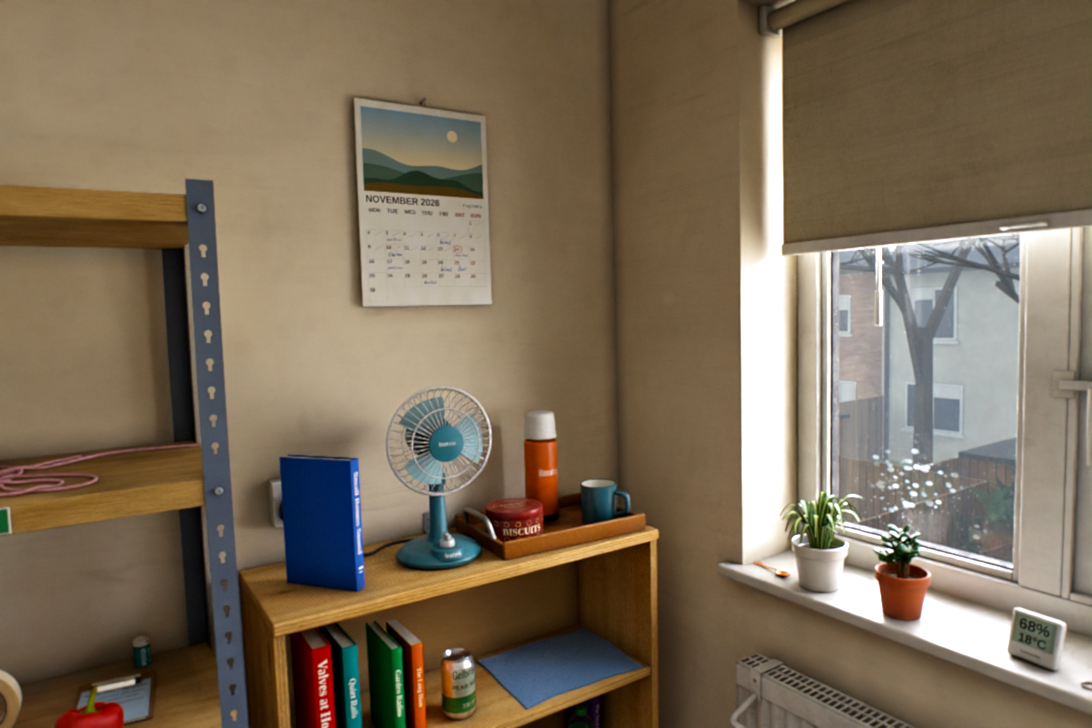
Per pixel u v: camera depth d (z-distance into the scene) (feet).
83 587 3.991
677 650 5.619
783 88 4.870
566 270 5.720
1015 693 3.515
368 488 4.896
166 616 4.234
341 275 4.726
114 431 4.045
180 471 3.306
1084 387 3.654
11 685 3.257
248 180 4.379
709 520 5.239
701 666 5.402
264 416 4.497
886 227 4.309
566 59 5.627
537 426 5.114
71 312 3.903
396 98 4.876
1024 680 3.362
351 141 4.720
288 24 4.462
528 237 5.510
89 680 3.832
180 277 4.133
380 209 4.801
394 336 4.950
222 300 4.330
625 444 6.007
